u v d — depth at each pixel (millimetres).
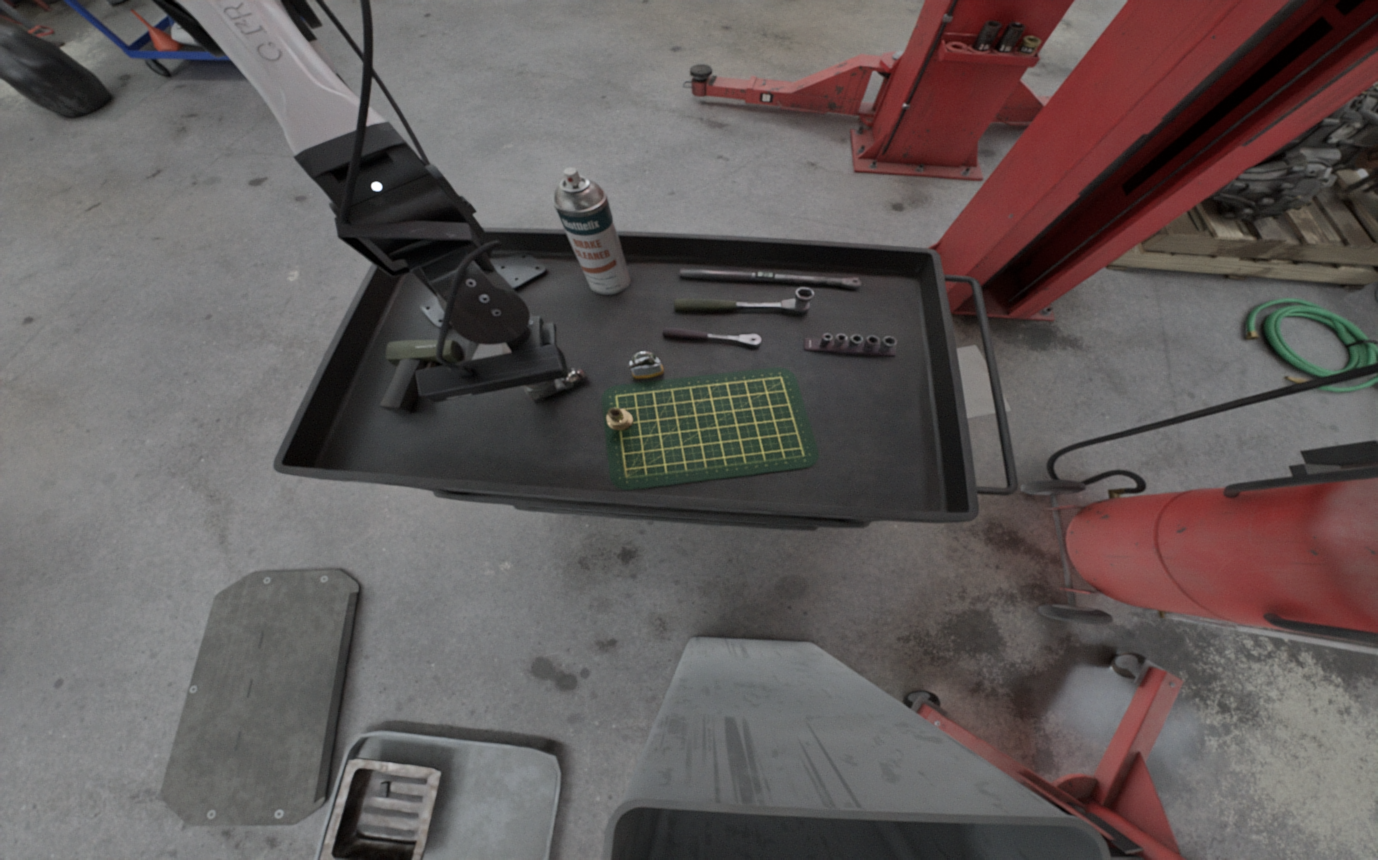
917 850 612
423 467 521
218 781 1045
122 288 1688
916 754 497
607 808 1042
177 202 1882
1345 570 615
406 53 2333
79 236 1808
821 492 509
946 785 425
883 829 684
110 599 1226
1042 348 1555
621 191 1865
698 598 1239
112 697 1126
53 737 1086
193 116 2136
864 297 616
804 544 1296
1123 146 879
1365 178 1478
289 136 235
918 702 1027
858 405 551
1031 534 1301
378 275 589
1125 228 1111
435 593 1241
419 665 1167
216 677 1139
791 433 534
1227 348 1558
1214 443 1411
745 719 591
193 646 1179
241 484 1366
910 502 504
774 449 526
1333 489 674
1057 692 1135
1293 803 1027
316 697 1123
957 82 1536
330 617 1202
